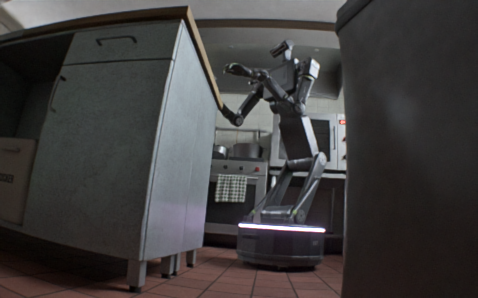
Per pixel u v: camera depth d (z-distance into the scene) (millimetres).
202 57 1086
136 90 795
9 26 3341
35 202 727
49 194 730
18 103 1229
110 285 713
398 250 299
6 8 2942
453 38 260
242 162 2712
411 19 326
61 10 3138
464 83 246
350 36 463
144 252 683
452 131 257
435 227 258
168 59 824
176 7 851
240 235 1547
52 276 658
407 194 305
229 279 1064
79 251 1177
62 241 686
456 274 219
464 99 245
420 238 273
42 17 3238
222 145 3499
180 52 874
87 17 891
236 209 2584
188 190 1075
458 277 215
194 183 1156
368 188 373
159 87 789
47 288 545
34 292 491
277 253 1357
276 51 1931
